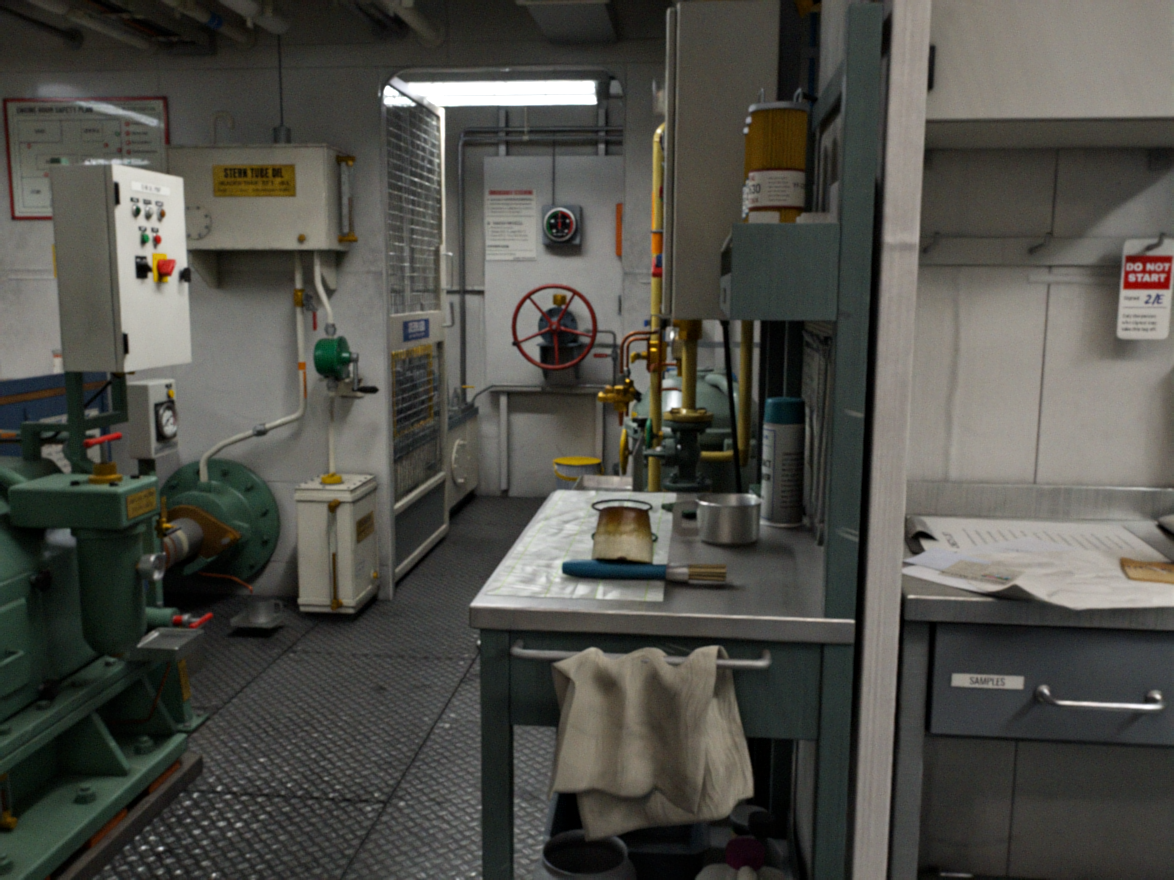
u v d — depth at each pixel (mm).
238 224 3723
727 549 1511
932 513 1606
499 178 5840
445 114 5866
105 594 2288
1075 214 1533
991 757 1664
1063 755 1651
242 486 4072
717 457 2864
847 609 1198
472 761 2740
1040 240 1535
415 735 2895
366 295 3955
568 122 5801
